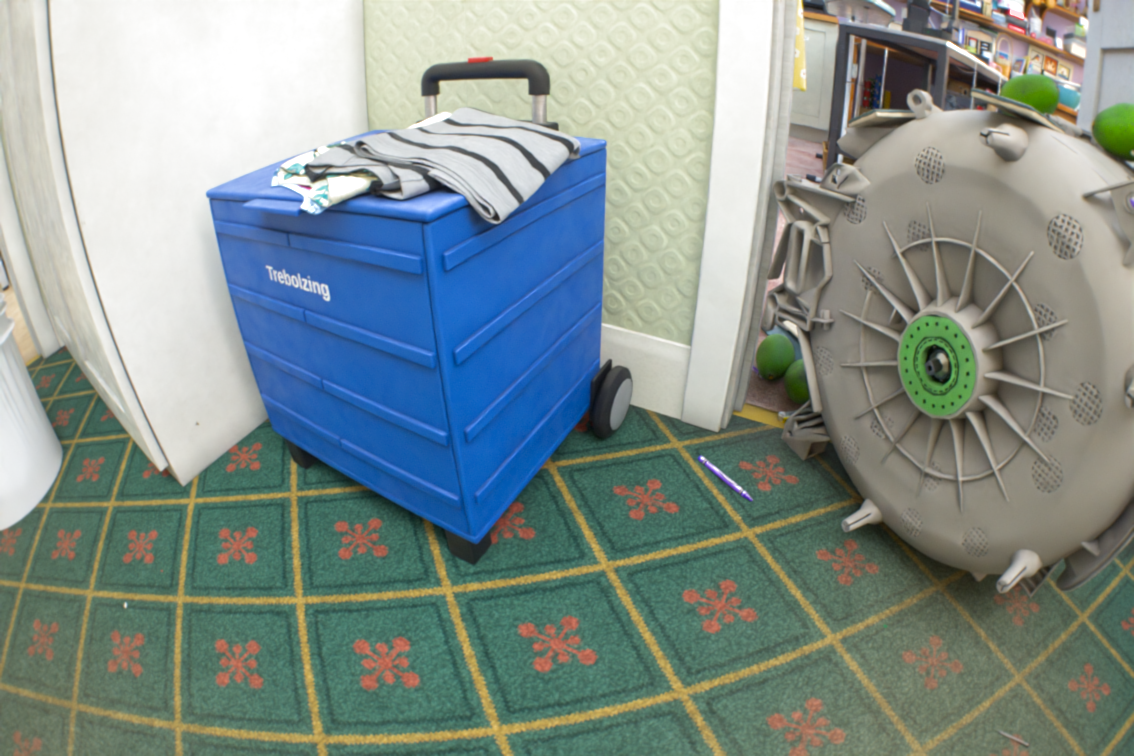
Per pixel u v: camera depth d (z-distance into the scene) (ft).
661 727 1.388
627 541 2.033
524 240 1.563
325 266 1.431
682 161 2.041
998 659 1.372
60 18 0.909
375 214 1.233
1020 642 1.402
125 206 1.519
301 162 1.501
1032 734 1.060
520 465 1.934
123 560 1.665
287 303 1.624
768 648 1.606
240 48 1.740
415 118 2.495
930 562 1.827
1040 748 1.000
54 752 0.829
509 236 1.486
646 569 1.920
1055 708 1.107
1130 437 0.834
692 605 1.780
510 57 2.113
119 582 1.566
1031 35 6.936
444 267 1.263
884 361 1.746
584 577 1.891
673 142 2.016
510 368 1.692
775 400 2.775
